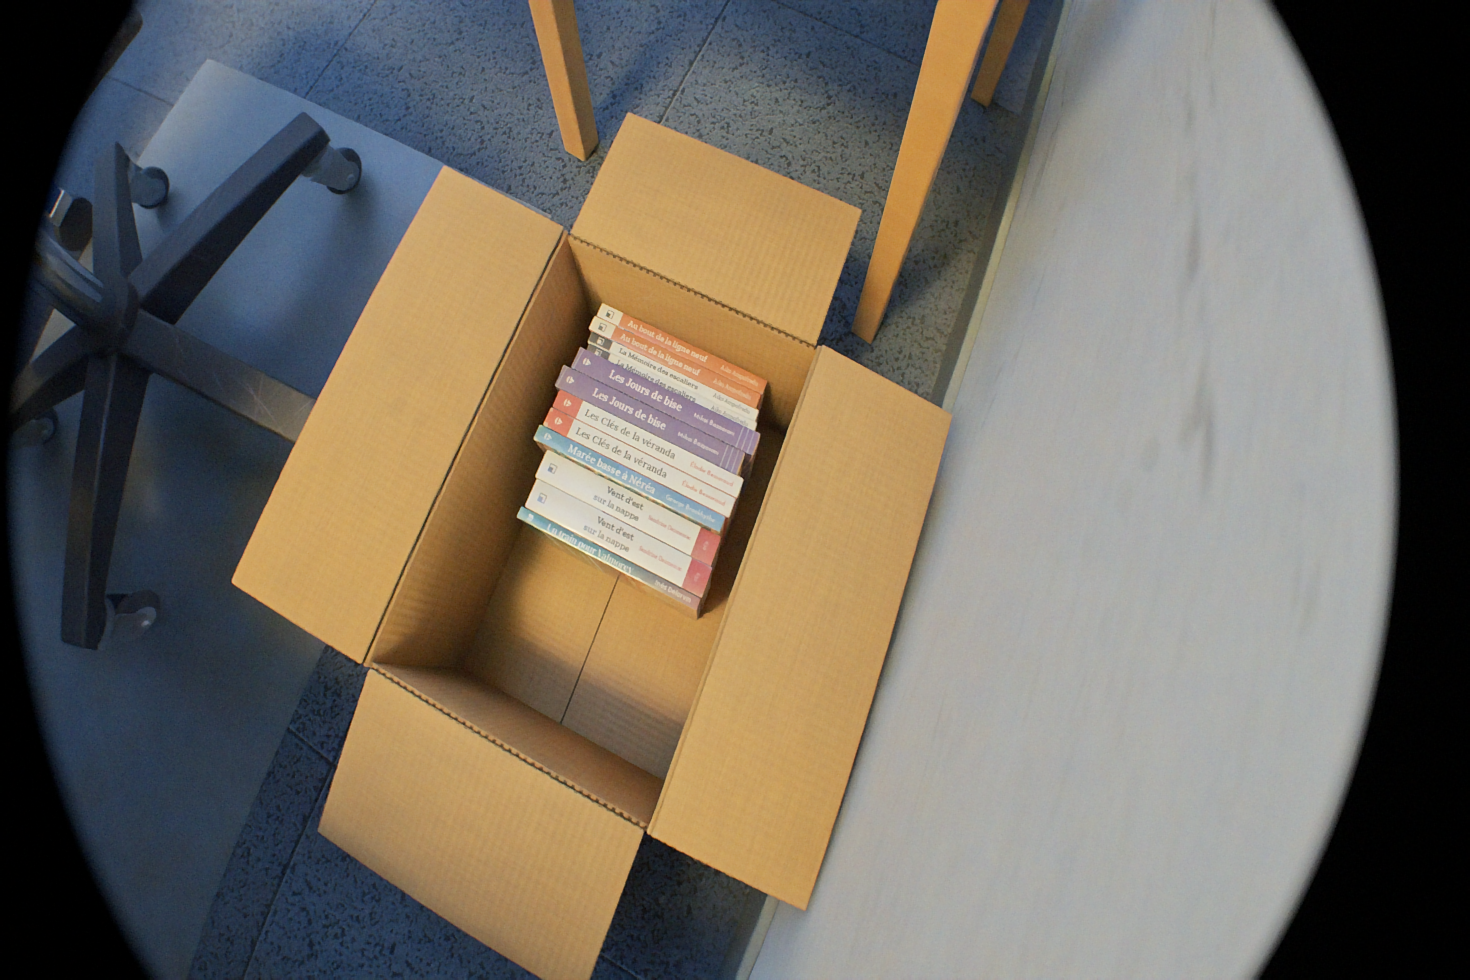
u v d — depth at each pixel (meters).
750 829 0.413
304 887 0.570
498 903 0.413
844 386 0.484
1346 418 0.133
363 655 0.433
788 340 0.501
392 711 0.431
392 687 0.433
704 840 0.409
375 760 0.429
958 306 0.721
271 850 0.578
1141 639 0.194
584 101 0.700
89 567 0.529
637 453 0.544
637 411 0.553
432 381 0.476
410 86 0.801
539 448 0.623
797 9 0.830
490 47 0.815
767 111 0.786
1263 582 0.148
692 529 0.538
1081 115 0.514
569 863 0.413
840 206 0.521
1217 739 0.144
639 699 0.610
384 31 0.827
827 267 0.509
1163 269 0.270
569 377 0.560
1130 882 0.154
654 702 0.609
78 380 0.585
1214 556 0.172
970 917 0.225
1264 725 0.130
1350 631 0.112
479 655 0.619
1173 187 0.285
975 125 0.785
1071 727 0.214
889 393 0.487
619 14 0.828
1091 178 0.427
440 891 0.417
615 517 0.541
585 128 0.729
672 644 0.622
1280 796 0.116
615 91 0.794
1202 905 0.126
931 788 0.312
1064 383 0.347
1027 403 0.399
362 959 0.556
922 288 0.726
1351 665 0.108
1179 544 0.192
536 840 0.416
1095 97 0.486
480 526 0.550
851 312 0.718
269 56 0.823
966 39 0.372
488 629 0.625
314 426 0.457
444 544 0.494
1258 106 0.218
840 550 0.458
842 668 0.441
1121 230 0.338
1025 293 0.500
